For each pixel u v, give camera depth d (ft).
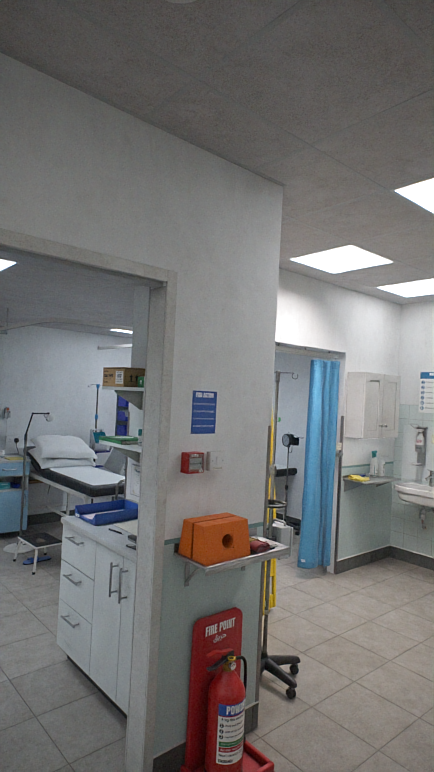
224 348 7.439
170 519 6.890
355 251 11.494
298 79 5.443
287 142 6.769
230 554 6.746
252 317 7.801
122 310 14.271
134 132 6.324
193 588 7.202
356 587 14.420
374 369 16.468
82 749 7.496
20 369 18.730
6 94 5.312
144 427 6.997
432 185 7.886
